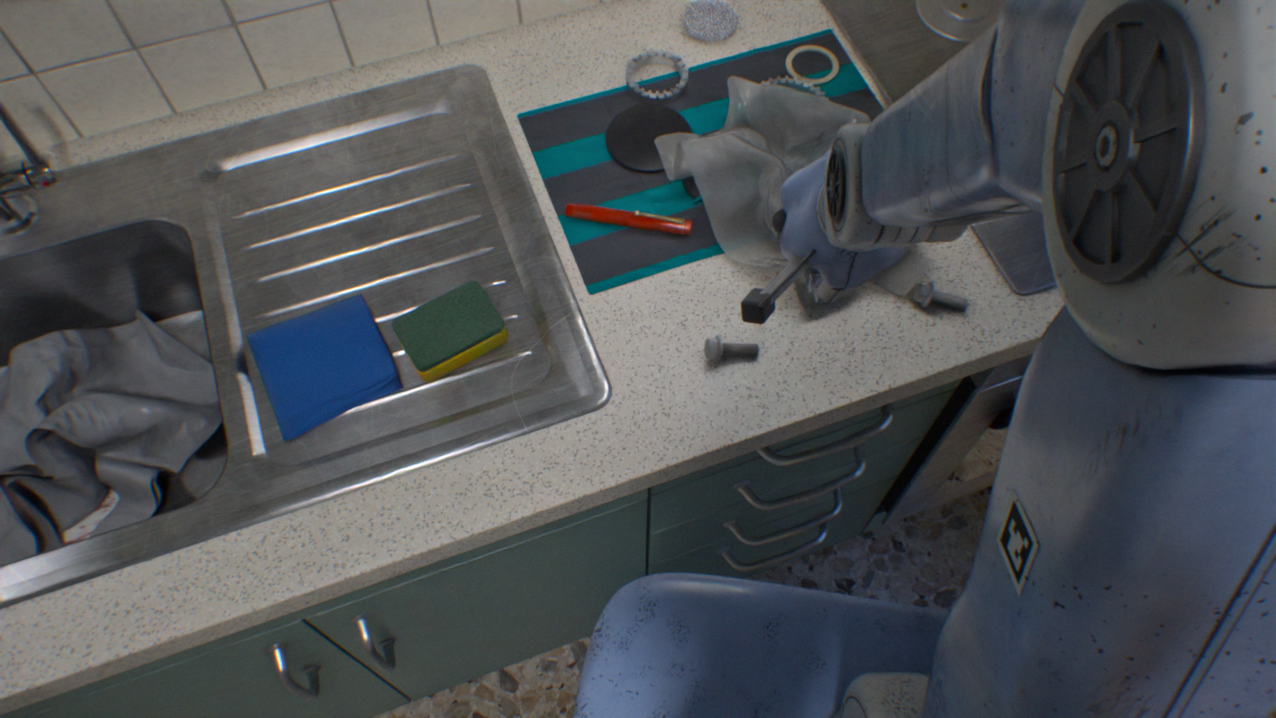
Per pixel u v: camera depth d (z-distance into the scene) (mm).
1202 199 177
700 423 897
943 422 1218
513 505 859
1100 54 214
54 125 1037
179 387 1089
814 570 1733
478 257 991
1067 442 249
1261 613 243
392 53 1116
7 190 956
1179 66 180
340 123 1069
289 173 1043
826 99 1068
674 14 1154
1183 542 227
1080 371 242
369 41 1090
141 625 808
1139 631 248
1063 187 232
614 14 1154
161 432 1015
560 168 1041
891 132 452
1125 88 203
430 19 1095
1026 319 951
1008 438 289
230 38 1023
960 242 996
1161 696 265
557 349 932
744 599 561
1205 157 177
